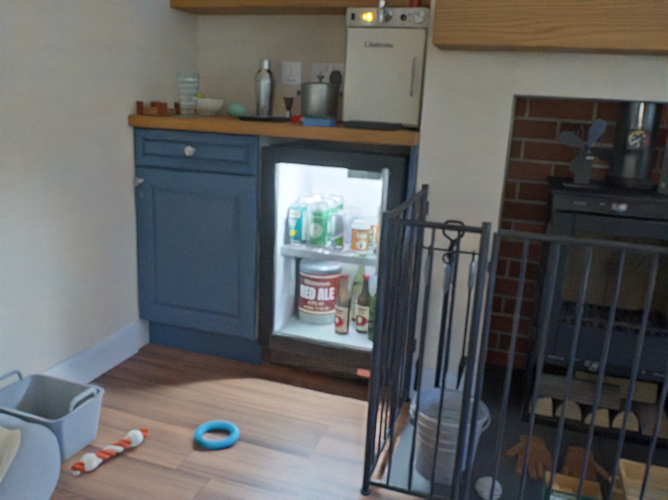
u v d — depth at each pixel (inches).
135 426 71.51
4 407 63.11
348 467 65.59
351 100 78.85
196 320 88.37
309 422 74.36
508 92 69.35
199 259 85.88
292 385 83.71
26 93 66.29
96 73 76.53
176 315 89.38
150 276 89.51
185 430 71.22
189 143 82.40
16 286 68.36
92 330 82.05
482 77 69.93
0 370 67.59
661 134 78.13
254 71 95.86
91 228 79.34
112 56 79.00
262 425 73.16
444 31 64.09
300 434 71.60
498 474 64.76
